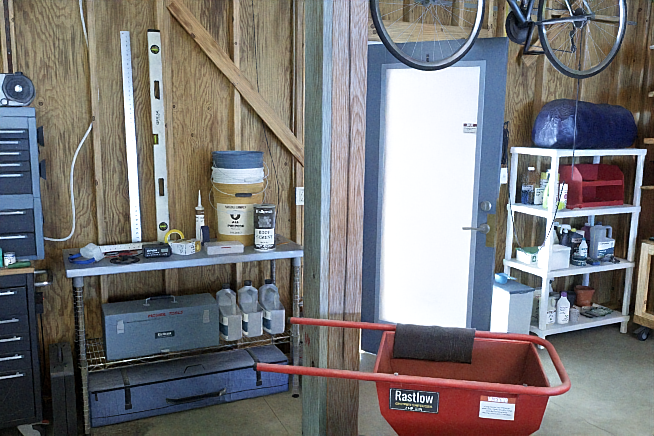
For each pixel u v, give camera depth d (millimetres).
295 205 4015
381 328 2264
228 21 3718
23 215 2989
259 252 3416
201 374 3470
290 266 4157
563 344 4600
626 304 4820
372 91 4054
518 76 4712
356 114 2401
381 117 4034
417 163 3959
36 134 2959
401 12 4201
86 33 3362
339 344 2539
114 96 3514
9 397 2956
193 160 3764
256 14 3783
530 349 2140
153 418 3399
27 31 3279
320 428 2568
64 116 3422
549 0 4608
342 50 2333
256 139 3912
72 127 3448
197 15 3636
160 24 3472
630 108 5246
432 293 4024
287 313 4205
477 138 3690
